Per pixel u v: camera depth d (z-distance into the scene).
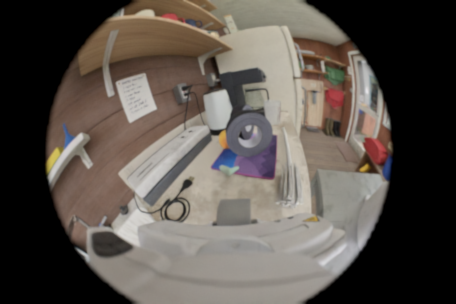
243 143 0.311
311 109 1.682
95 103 0.151
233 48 0.527
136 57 0.226
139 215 0.275
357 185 0.082
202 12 0.189
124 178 0.287
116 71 0.180
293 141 0.326
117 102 0.238
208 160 0.363
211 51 0.495
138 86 0.298
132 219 0.244
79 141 0.086
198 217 0.194
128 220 0.228
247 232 0.079
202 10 0.170
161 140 0.441
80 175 0.116
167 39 0.216
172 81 0.447
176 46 0.306
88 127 0.146
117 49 0.098
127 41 0.098
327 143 1.325
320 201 0.137
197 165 0.353
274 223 0.087
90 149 0.164
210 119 0.494
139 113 0.338
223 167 0.276
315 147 1.378
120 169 0.285
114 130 0.252
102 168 0.214
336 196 0.113
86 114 0.127
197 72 0.591
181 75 0.487
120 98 0.244
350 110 0.770
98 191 0.183
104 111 0.197
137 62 0.244
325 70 0.869
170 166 0.290
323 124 1.670
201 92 0.665
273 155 0.292
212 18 0.266
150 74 0.327
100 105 0.174
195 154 0.388
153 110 0.396
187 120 0.595
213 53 0.546
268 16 0.408
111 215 0.212
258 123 0.255
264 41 0.393
